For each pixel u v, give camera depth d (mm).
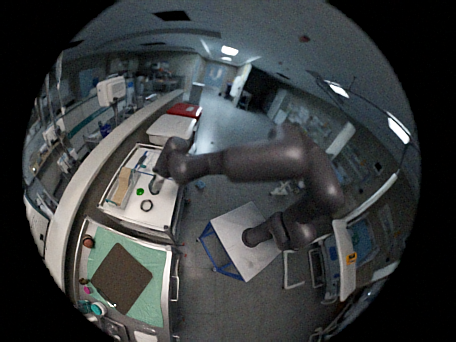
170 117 1174
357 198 1612
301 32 419
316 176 189
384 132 667
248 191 1939
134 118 814
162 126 1011
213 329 438
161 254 376
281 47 1057
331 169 177
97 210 436
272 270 1102
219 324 504
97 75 1658
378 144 1019
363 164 1468
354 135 1810
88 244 209
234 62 5499
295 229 290
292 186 2393
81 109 811
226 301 753
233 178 225
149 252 362
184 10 484
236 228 634
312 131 3565
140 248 357
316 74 1487
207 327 452
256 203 1812
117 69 2358
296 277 1027
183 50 3475
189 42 2080
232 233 607
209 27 1145
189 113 1362
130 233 874
